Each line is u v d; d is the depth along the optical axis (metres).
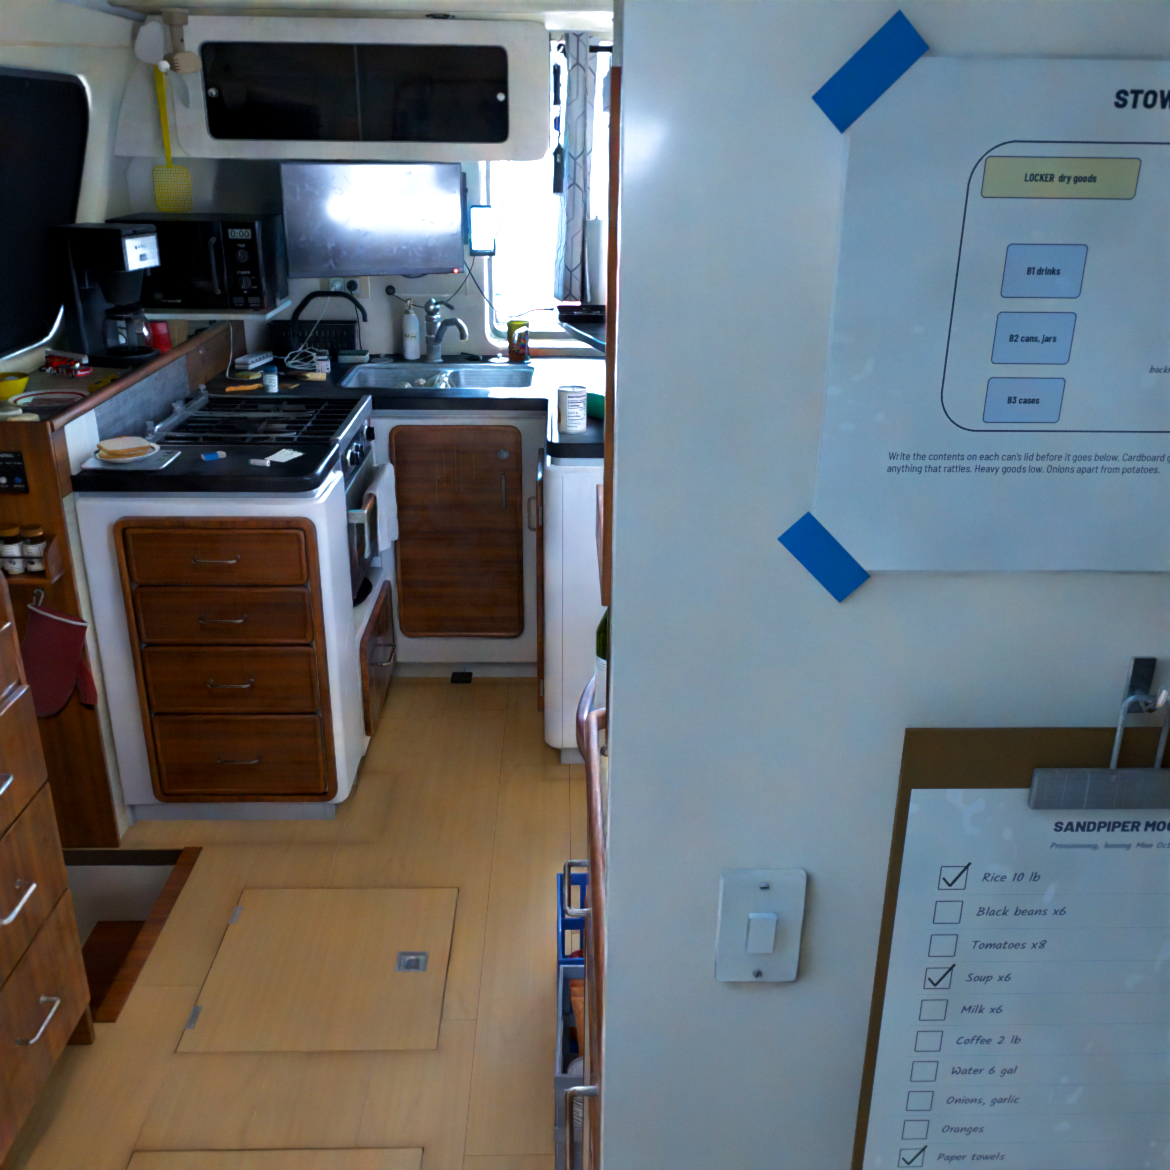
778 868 0.584
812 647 0.537
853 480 0.504
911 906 0.576
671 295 0.475
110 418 2.678
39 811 1.894
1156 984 0.598
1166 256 0.472
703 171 0.457
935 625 0.535
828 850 0.581
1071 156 0.456
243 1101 2.034
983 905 0.577
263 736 2.704
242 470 2.533
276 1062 2.120
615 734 0.552
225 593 2.565
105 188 3.126
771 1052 0.630
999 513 0.512
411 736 3.265
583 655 2.964
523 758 3.158
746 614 0.530
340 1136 1.966
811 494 0.509
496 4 2.932
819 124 0.451
